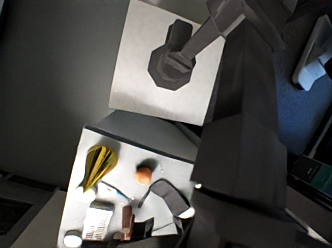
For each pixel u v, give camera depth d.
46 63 0.970
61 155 1.220
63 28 0.928
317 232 0.213
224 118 0.057
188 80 0.549
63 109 1.110
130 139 0.442
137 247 0.120
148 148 0.450
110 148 0.395
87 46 1.015
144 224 0.164
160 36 0.481
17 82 0.949
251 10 0.080
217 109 0.070
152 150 0.449
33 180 1.215
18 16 0.821
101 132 0.393
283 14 0.115
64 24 0.921
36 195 1.039
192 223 0.064
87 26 0.969
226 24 0.095
